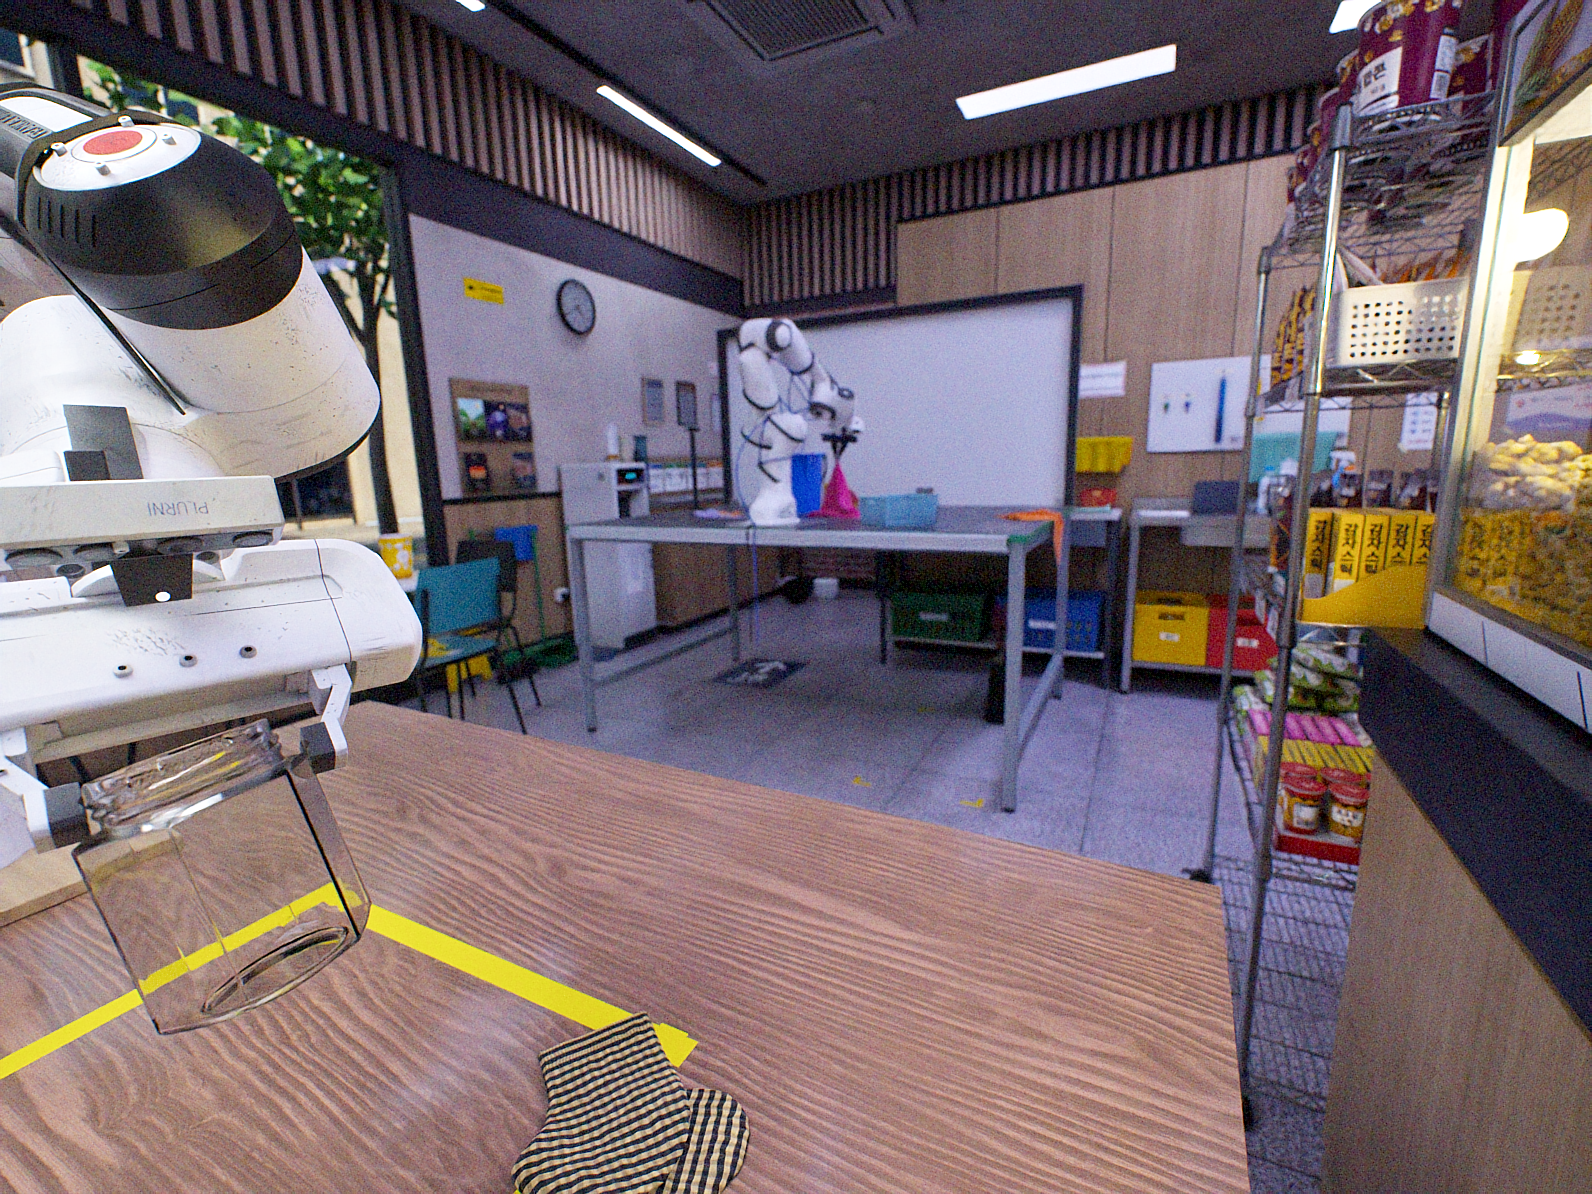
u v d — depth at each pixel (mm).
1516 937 608
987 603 3893
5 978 581
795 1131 430
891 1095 452
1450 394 1450
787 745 2916
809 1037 499
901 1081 462
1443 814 707
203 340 348
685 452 5646
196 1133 439
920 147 5046
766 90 4212
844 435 2784
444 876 710
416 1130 437
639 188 4907
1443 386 1331
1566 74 689
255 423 394
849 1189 395
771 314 6198
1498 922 632
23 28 2325
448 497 3766
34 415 345
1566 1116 520
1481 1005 651
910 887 670
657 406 5272
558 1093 455
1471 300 853
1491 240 834
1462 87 1031
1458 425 876
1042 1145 417
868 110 4395
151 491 288
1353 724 1541
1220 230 3265
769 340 2379
